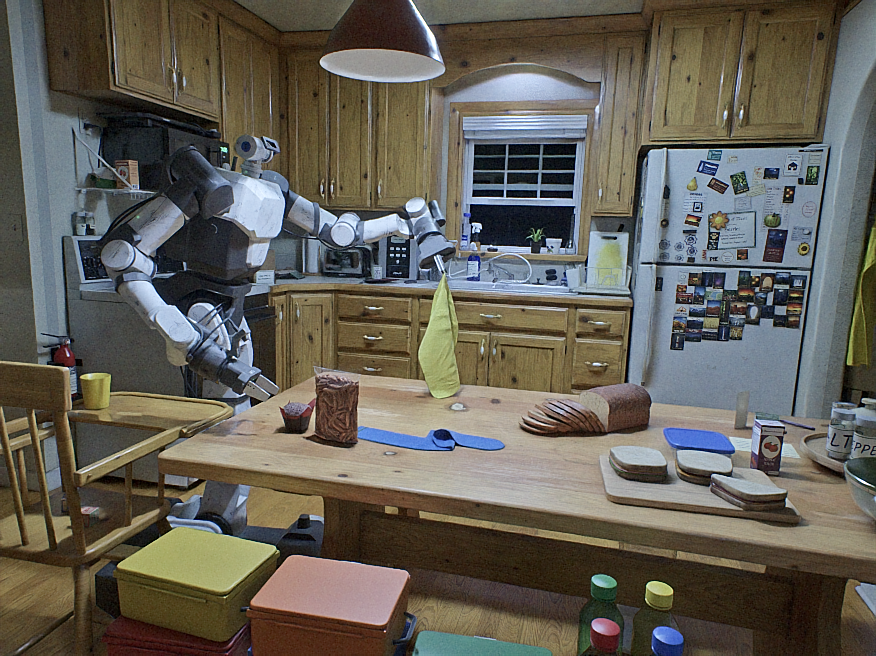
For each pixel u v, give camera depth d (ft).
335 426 4.788
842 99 9.400
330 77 12.883
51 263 9.295
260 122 12.576
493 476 4.250
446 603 6.951
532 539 5.320
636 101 11.476
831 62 9.864
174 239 5.860
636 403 5.406
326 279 13.285
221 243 5.757
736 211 10.073
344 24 4.602
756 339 10.285
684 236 10.324
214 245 5.776
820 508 3.951
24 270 9.008
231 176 5.635
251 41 12.041
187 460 4.389
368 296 12.373
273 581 3.530
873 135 9.129
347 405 4.759
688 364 10.612
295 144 13.297
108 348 9.522
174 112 10.729
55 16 8.882
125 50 8.976
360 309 12.434
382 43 4.476
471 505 3.883
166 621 3.587
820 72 9.863
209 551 3.832
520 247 13.894
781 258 10.010
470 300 11.897
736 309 10.283
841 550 3.430
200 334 5.103
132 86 9.143
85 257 9.567
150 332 9.288
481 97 13.215
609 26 11.408
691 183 10.156
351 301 12.458
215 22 10.964
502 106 13.070
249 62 12.071
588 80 11.691
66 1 8.802
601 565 5.151
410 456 4.571
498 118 13.053
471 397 6.251
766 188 9.918
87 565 4.377
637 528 3.638
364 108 12.794
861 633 6.764
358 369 12.645
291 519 8.803
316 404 4.898
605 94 11.591
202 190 5.167
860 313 9.576
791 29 9.899
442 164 13.640
